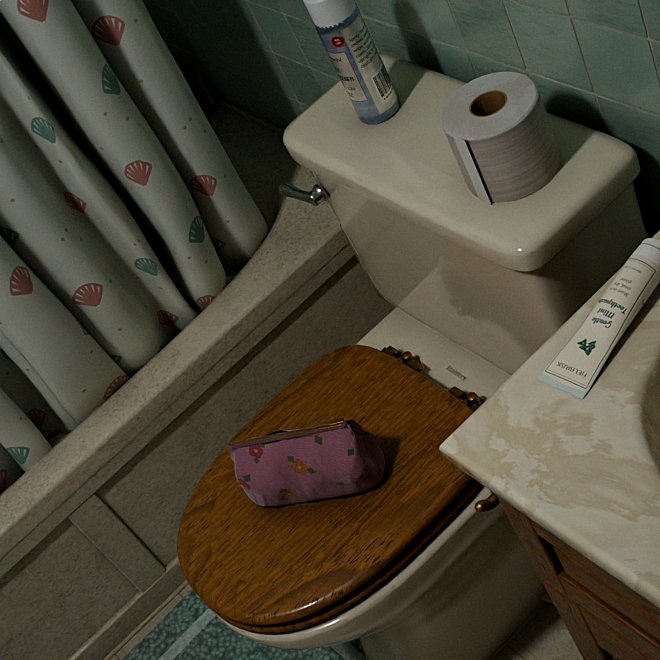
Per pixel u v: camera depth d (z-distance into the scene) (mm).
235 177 2048
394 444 1654
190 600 2183
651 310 1116
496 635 1885
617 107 1425
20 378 2019
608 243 1457
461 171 1438
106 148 1832
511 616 1891
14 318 1816
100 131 1803
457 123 1384
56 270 1870
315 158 1632
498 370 1731
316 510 1634
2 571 1967
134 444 2024
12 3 1631
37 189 1782
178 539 1704
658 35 1270
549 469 1046
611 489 1009
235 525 1673
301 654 2019
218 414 2123
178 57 2410
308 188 2204
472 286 1558
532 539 1128
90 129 1805
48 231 1818
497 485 1056
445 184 1485
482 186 1409
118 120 1801
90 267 1898
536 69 1500
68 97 1762
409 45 1708
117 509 2073
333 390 1764
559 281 1431
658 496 988
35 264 1859
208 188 2008
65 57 1701
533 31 1444
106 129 1801
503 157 1370
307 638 1574
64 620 2103
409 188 1507
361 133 1618
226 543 1659
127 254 1969
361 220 1698
